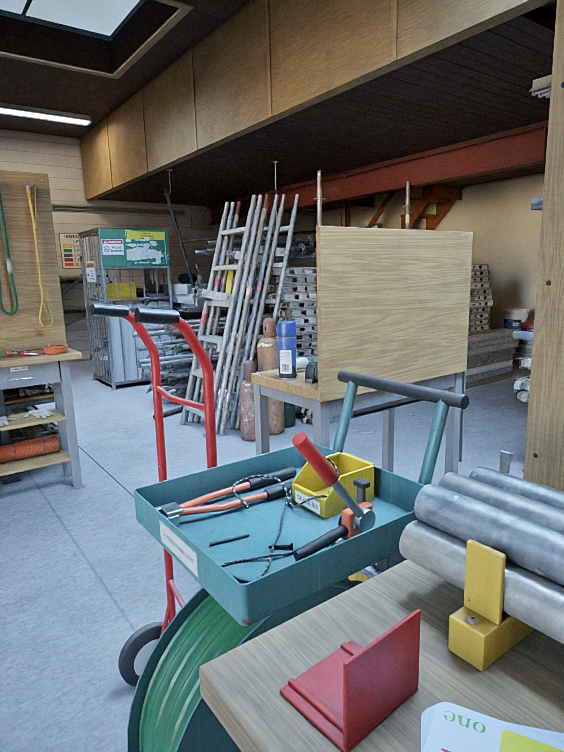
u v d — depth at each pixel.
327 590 0.941
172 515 0.954
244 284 4.091
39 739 1.440
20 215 3.025
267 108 3.896
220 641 0.885
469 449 3.650
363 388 1.714
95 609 1.999
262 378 1.873
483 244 7.463
